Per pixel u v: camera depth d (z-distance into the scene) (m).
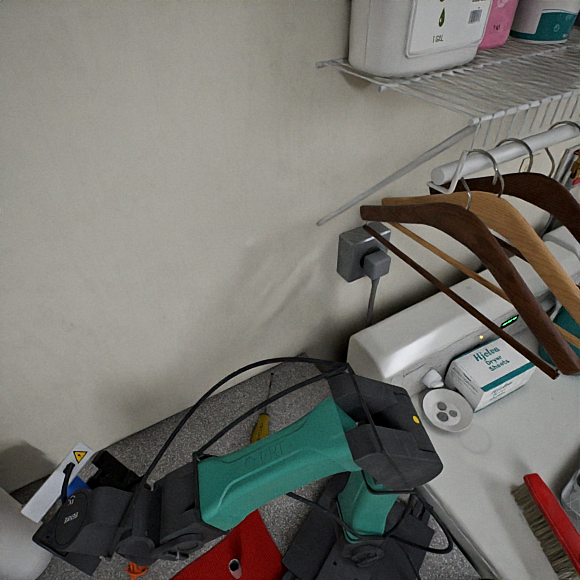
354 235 0.859
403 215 0.657
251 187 0.687
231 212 0.696
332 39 0.610
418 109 0.781
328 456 0.380
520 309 0.517
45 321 0.634
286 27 0.565
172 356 0.823
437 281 0.646
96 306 0.665
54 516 0.491
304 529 0.711
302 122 0.666
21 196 0.516
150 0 0.469
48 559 0.709
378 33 0.505
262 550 0.719
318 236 0.841
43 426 0.754
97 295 0.654
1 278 0.562
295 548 0.689
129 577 0.695
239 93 0.584
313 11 0.571
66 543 0.398
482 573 0.737
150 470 0.485
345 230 0.874
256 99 0.603
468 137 0.907
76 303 0.643
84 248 0.598
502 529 0.733
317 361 0.440
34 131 0.484
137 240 0.635
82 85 0.482
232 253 0.749
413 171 0.878
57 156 0.511
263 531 0.742
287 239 0.801
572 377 0.976
